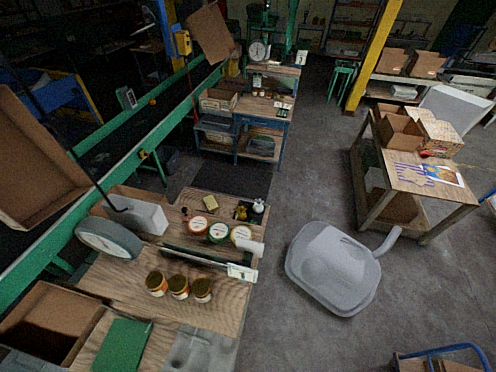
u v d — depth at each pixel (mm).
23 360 1174
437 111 3487
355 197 2745
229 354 893
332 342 1710
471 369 1335
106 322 1037
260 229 1015
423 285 2039
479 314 1885
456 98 3220
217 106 2666
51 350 1072
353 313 1743
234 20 6005
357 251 1890
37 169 986
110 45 6043
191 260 887
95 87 4741
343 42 6571
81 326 1144
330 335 1742
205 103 2678
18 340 1094
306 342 1704
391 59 3835
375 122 2667
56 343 1091
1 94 834
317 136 3712
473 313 1888
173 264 886
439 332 1781
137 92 4642
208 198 1550
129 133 2225
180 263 890
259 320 1797
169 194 2705
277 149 3083
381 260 2197
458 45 5120
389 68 3946
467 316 1870
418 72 3879
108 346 957
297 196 2754
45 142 934
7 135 909
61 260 1524
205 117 2878
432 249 2302
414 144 2187
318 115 4219
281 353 1651
